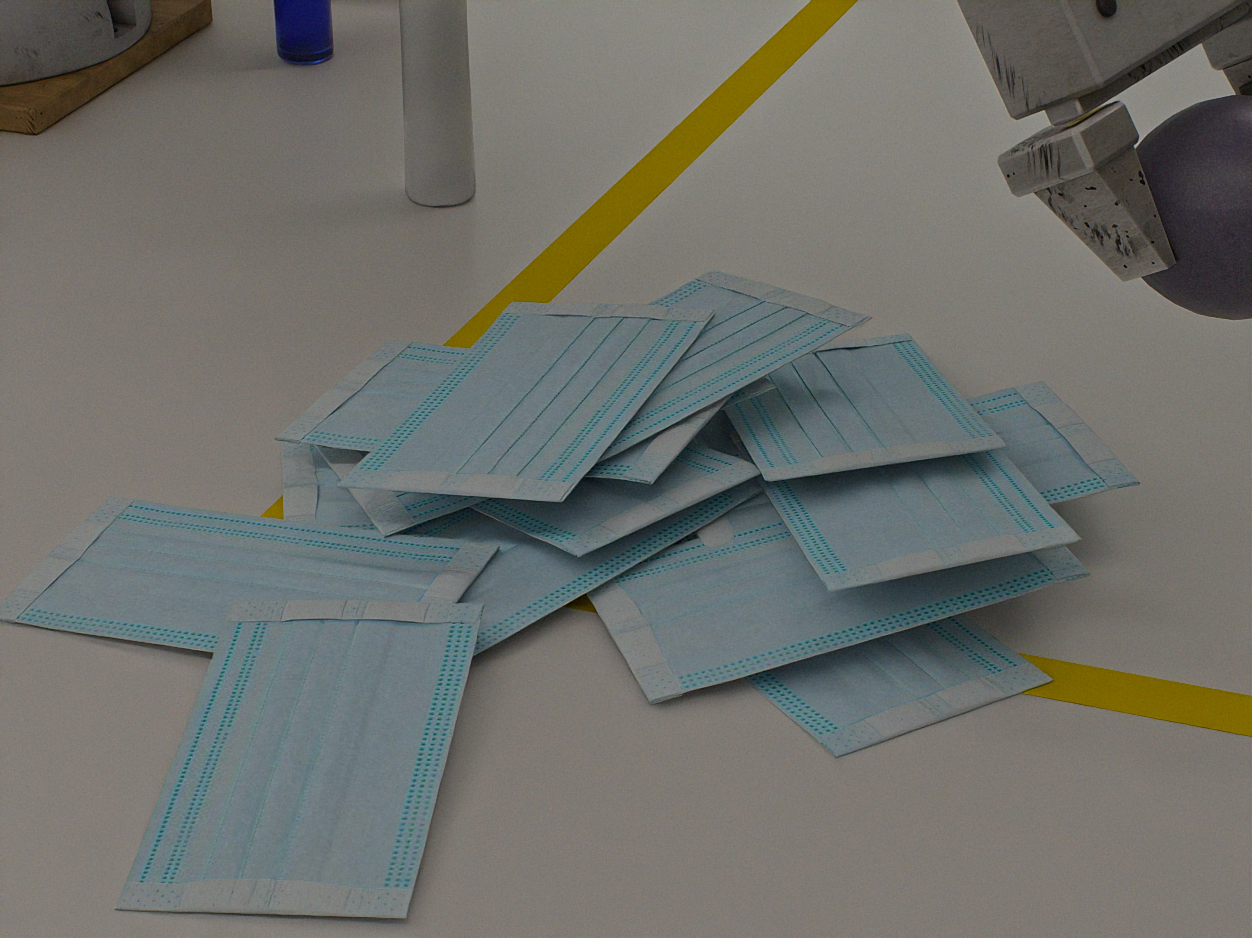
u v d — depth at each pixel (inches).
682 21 66.31
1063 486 44.28
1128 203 28.03
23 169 58.54
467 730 39.89
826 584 40.76
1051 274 53.46
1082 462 44.85
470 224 55.80
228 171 58.35
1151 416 48.25
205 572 43.27
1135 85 62.32
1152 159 28.69
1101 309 52.07
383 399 46.75
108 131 60.40
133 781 38.85
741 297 48.26
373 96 62.12
